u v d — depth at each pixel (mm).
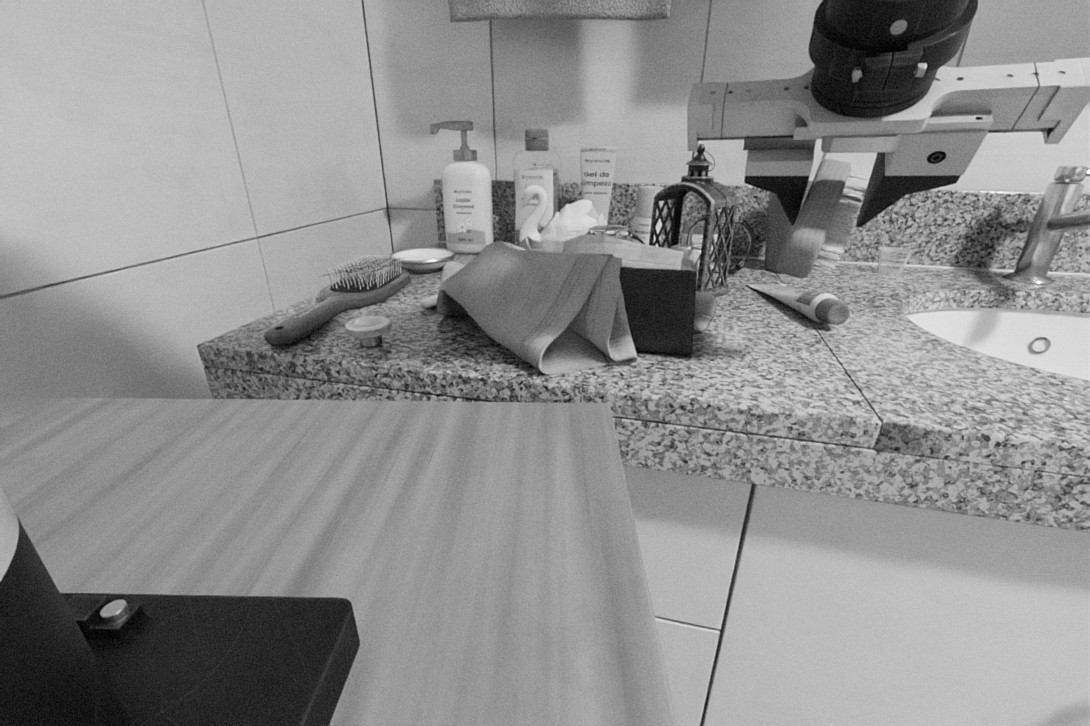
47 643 87
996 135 628
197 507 206
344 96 725
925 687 408
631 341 385
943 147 266
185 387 527
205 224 530
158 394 499
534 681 140
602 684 139
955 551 354
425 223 859
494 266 406
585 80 713
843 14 228
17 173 375
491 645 150
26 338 391
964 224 656
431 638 152
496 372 373
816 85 266
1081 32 573
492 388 367
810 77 281
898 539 361
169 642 134
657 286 404
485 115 765
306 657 130
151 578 172
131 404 285
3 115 364
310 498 211
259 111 583
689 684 474
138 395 480
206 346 420
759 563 399
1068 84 235
